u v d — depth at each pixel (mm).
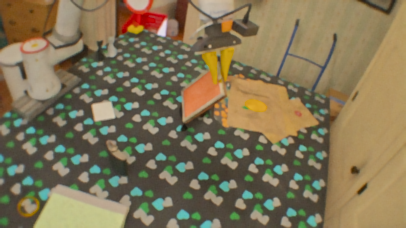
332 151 1290
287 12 1801
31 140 853
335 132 1352
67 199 693
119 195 780
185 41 2245
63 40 914
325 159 1054
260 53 2083
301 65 2011
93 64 1259
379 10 1527
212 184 876
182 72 1334
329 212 1017
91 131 945
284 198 879
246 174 932
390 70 935
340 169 1099
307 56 1947
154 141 970
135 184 821
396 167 673
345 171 1053
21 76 1755
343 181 1014
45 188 735
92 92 1105
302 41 1891
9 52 1723
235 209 819
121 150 910
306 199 889
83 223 653
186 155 949
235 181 901
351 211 839
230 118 1136
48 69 916
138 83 1207
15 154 794
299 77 2080
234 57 2192
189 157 945
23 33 2365
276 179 936
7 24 2379
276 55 2042
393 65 919
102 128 967
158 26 3457
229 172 926
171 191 828
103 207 703
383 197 692
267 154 1022
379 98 967
